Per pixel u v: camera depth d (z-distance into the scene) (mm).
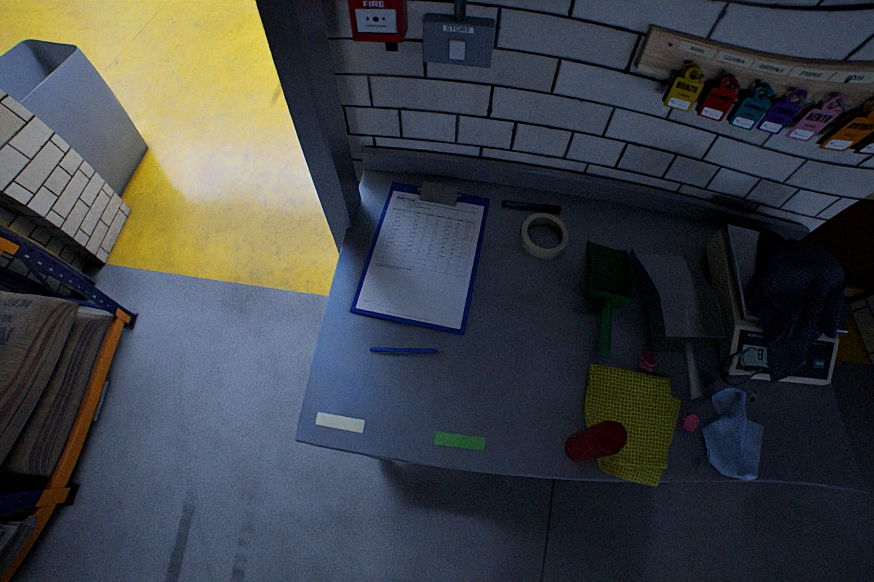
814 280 654
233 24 2835
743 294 752
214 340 1732
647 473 712
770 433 740
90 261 1896
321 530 1427
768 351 750
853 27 520
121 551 1334
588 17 591
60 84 1562
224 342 1729
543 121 828
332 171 757
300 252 1918
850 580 1328
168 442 1533
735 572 1331
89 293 1443
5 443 1173
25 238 1429
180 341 1724
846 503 1436
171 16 2961
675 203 930
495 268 896
